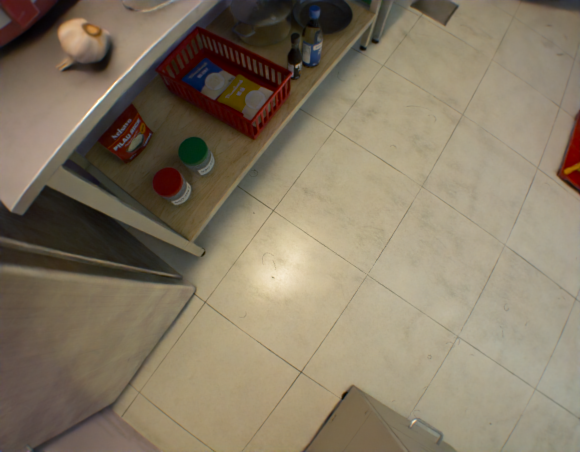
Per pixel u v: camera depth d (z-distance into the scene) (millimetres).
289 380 1030
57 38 348
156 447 963
